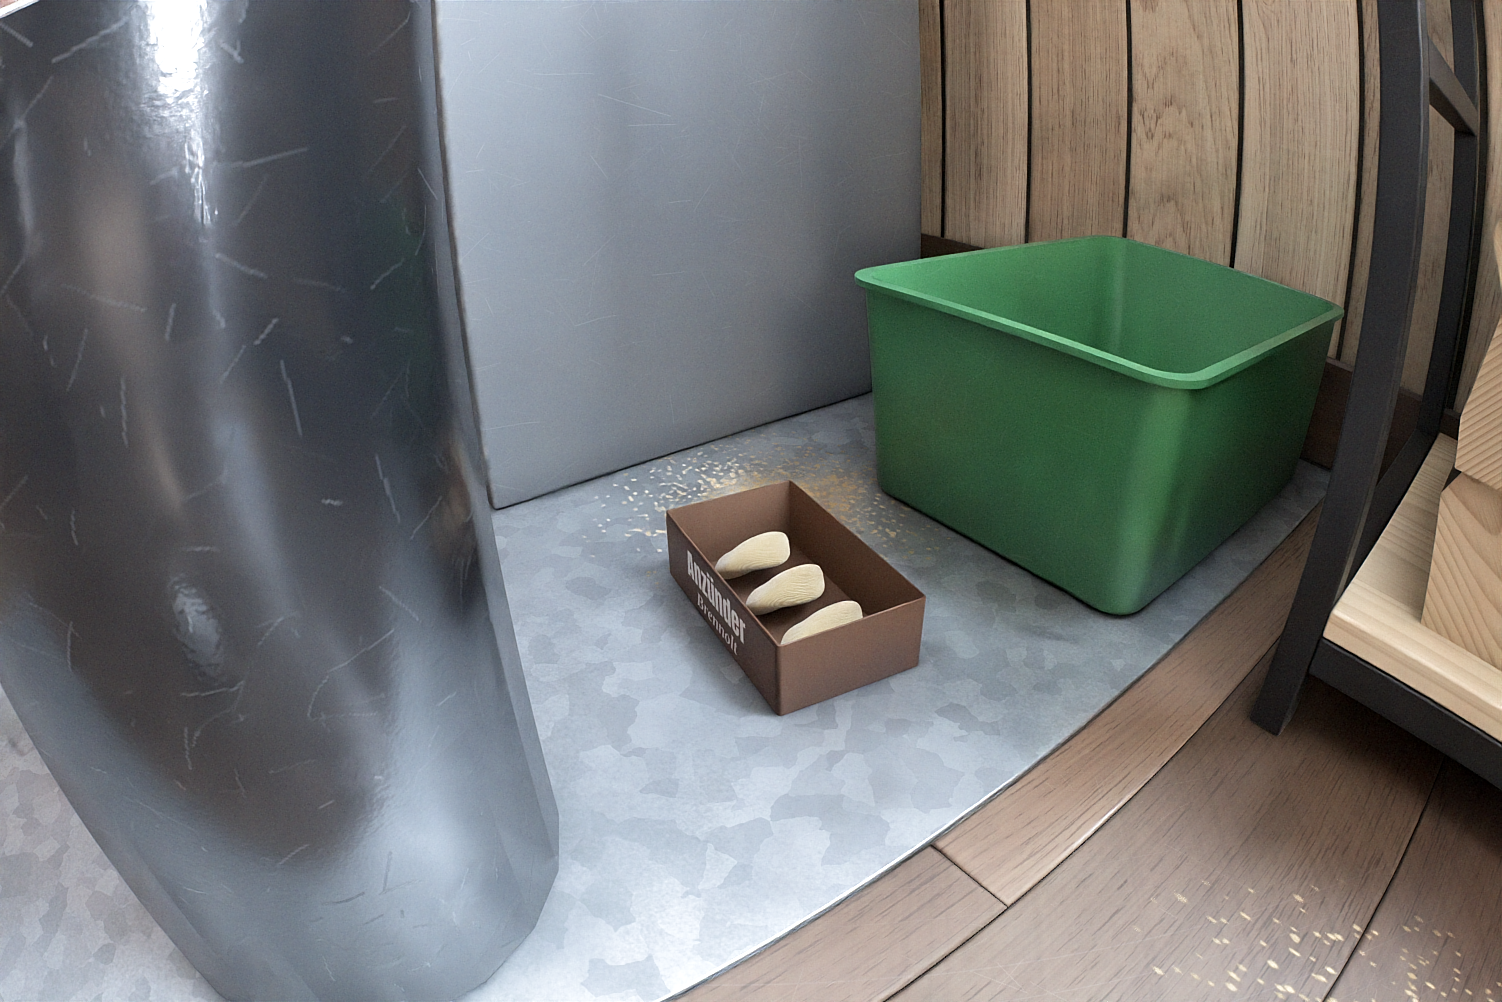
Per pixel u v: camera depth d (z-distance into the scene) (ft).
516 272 1.600
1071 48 2.097
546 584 1.532
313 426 0.517
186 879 0.569
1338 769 0.972
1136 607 1.336
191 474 0.455
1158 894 0.860
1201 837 0.926
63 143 0.325
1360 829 0.861
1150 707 1.165
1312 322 1.404
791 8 1.688
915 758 1.113
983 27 2.328
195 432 0.449
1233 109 1.744
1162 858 0.909
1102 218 2.250
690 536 1.529
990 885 0.919
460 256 1.522
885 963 0.835
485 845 0.766
